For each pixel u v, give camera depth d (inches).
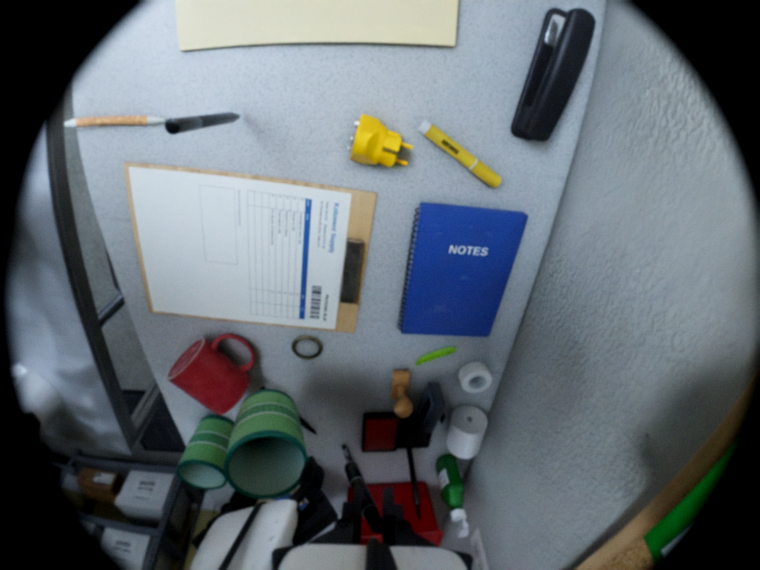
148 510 72.64
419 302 19.69
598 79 14.24
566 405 16.91
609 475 13.36
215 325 20.00
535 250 18.98
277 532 10.28
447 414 26.05
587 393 15.33
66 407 27.45
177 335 20.18
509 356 23.66
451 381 24.11
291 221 16.87
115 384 28.24
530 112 13.68
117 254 17.06
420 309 19.96
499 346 22.67
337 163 15.71
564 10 12.71
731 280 8.57
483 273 18.98
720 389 8.75
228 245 17.26
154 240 16.73
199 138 14.53
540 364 19.63
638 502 11.52
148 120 13.51
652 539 7.65
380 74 13.85
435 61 13.71
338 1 11.99
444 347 22.33
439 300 19.72
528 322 21.18
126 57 12.28
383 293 19.72
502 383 24.62
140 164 14.71
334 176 16.01
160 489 76.91
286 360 21.87
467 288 19.43
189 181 15.37
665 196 11.10
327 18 12.29
